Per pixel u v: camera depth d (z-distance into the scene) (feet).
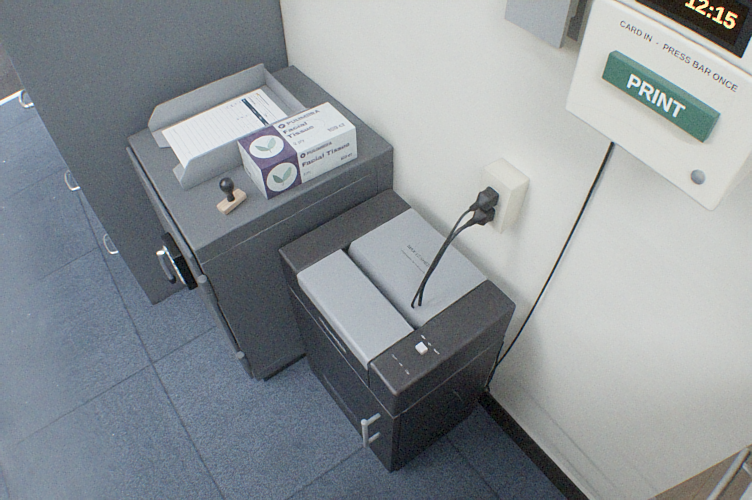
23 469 4.280
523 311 3.408
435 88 3.009
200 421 4.687
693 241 1.992
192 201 3.441
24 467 4.294
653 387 2.624
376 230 3.507
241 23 4.026
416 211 3.625
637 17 1.351
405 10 2.850
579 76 1.650
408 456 4.142
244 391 4.892
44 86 3.295
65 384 4.890
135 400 4.807
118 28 3.395
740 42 1.119
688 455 2.593
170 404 4.791
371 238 3.463
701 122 1.308
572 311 2.952
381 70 3.396
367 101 3.770
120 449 4.478
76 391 4.845
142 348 5.183
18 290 5.654
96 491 4.204
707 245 1.937
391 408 2.970
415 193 3.867
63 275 5.798
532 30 2.024
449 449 4.510
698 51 1.243
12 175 7.023
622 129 1.610
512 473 4.344
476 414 4.717
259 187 3.465
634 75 1.425
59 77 3.332
